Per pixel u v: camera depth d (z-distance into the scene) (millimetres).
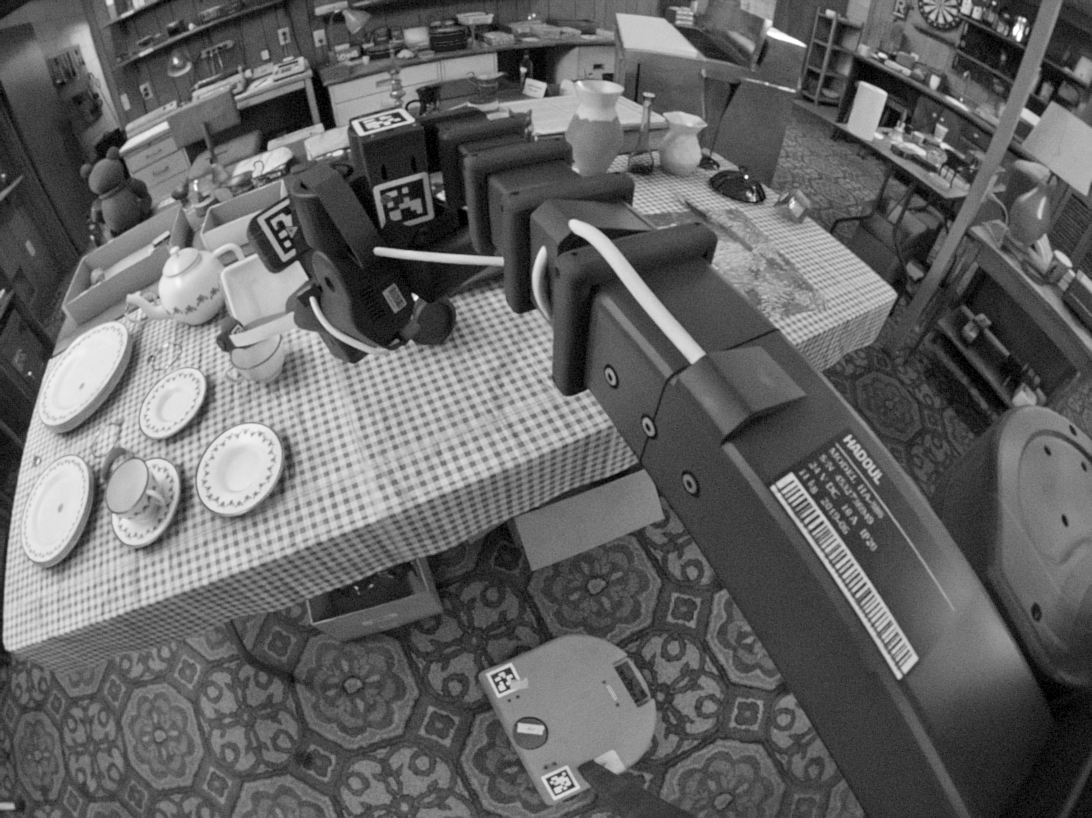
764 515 101
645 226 164
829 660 90
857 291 809
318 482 568
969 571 83
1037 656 68
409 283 292
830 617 87
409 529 584
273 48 2198
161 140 1837
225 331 418
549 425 620
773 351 126
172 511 512
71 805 631
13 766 625
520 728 856
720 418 109
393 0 2103
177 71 1806
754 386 112
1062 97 1392
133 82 1808
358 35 2410
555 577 1235
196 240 945
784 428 110
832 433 109
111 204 911
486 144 220
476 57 2424
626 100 1347
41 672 874
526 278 189
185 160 2008
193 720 919
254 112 2431
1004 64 1739
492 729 994
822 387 118
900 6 2231
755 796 849
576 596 1203
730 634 1123
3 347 1285
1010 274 1072
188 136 1713
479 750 961
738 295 140
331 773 894
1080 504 93
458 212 286
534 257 174
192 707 941
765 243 884
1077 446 106
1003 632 72
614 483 1178
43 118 1762
